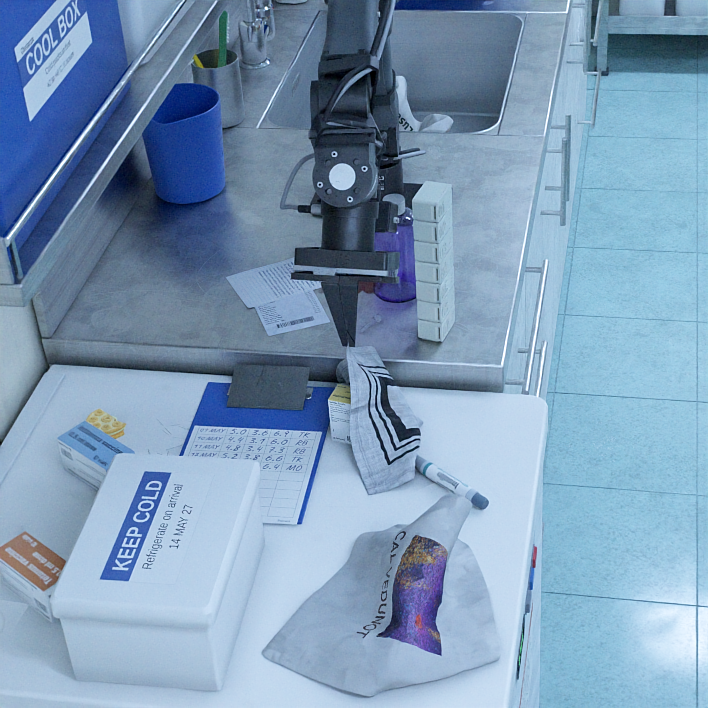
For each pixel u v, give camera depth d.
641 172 3.791
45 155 1.136
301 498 1.525
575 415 2.976
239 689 1.319
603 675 2.405
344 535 1.478
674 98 4.131
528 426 1.604
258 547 1.443
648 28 4.180
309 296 1.792
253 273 1.844
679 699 2.354
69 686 1.336
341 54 1.500
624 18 4.176
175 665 1.304
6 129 1.062
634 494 2.766
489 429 1.604
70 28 1.173
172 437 1.629
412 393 1.667
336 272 1.496
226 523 1.341
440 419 1.624
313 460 1.575
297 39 2.447
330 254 1.495
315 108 1.483
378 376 1.603
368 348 1.652
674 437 2.897
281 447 1.597
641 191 3.709
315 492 1.536
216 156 1.986
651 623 2.493
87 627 1.292
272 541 1.478
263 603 1.407
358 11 1.535
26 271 1.076
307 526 1.493
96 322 1.777
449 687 1.305
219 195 2.020
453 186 1.998
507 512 1.491
